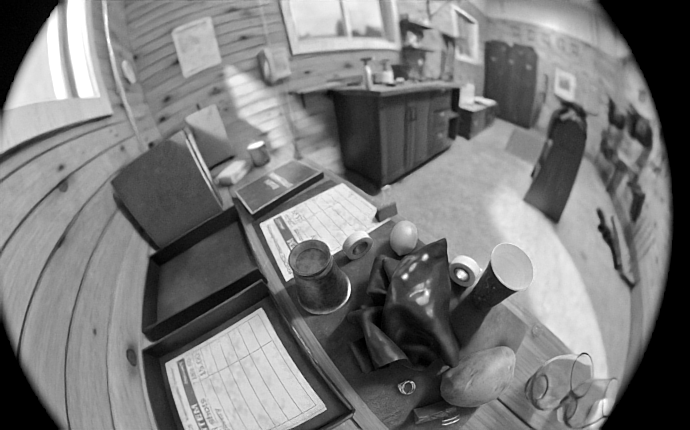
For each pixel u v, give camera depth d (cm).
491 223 122.0
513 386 12.4
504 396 12.0
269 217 52.2
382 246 38.9
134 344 20.3
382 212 43.2
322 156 183.6
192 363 23.4
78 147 18.4
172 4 44.5
